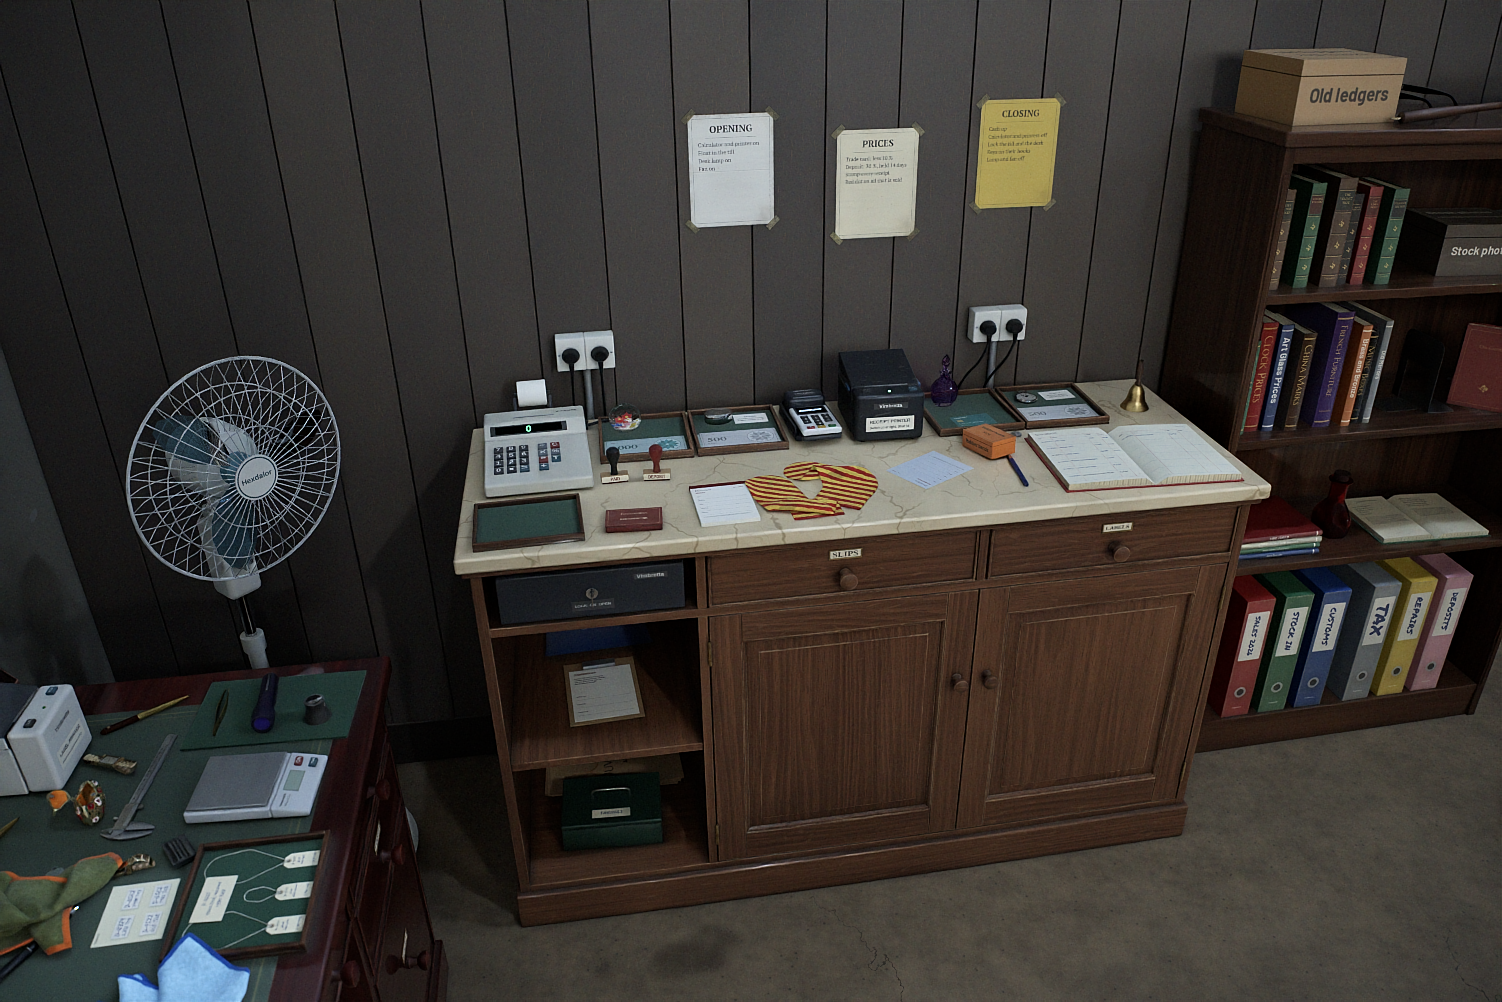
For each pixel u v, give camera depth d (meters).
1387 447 2.752
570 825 2.300
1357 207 2.159
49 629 2.223
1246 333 2.209
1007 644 2.164
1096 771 2.363
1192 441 2.188
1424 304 2.575
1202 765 2.692
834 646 2.092
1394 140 2.035
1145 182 2.354
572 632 2.442
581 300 2.276
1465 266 2.281
